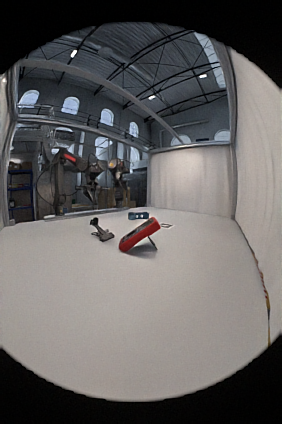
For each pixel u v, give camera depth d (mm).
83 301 134
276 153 90
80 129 666
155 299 149
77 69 161
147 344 70
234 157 655
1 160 300
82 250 306
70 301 126
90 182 499
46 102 3918
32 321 61
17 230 370
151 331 90
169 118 10790
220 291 136
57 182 592
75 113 6244
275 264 83
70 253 279
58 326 74
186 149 1006
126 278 205
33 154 2521
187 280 188
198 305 121
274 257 96
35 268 178
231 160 710
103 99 7251
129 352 59
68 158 549
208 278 180
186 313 112
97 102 6965
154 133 12777
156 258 282
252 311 61
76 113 6148
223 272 186
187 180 1061
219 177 827
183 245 352
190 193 1061
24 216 2641
